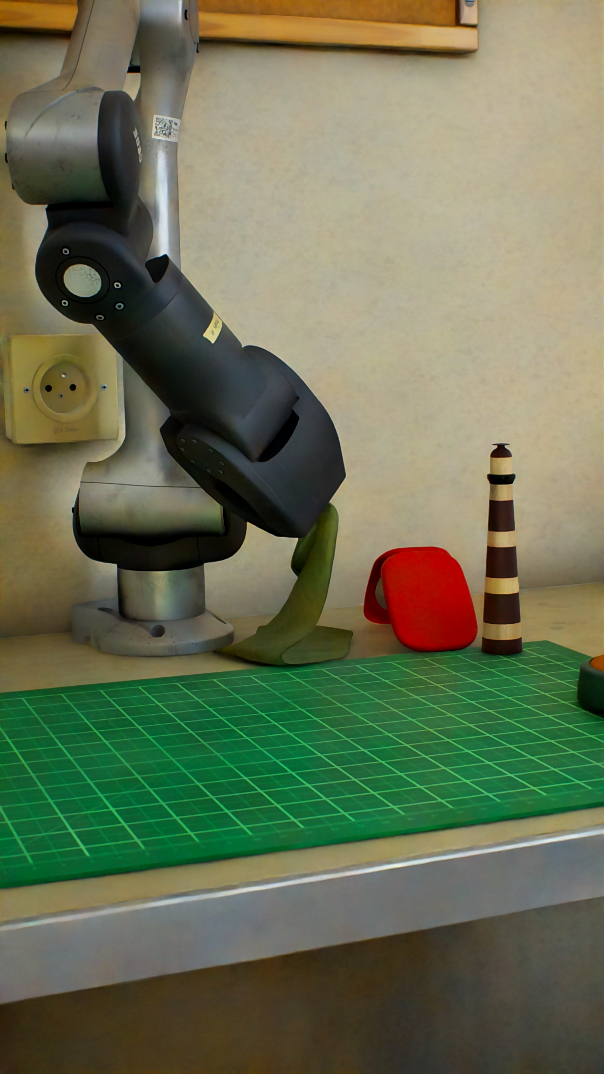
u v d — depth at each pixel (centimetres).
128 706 98.3
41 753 87.8
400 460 136.7
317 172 130.8
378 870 69.3
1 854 70.9
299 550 114.0
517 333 139.7
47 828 74.5
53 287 97.6
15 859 70.2
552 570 143.8
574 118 139.4
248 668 109.8
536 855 72.4
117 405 122.6
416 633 112.8
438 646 112.3
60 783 81.9
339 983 140.4
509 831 73.6
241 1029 137.2
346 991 140.7
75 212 95.9
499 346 139.1
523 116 137.4
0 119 120.5
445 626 113.5
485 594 111.5
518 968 147.4
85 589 127.4
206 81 126.3
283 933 67.9
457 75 134.6
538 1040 149.3
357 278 133.3
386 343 135.0
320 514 111.3
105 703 99.2
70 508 126.2
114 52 98.6
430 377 136.9
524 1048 148.8
